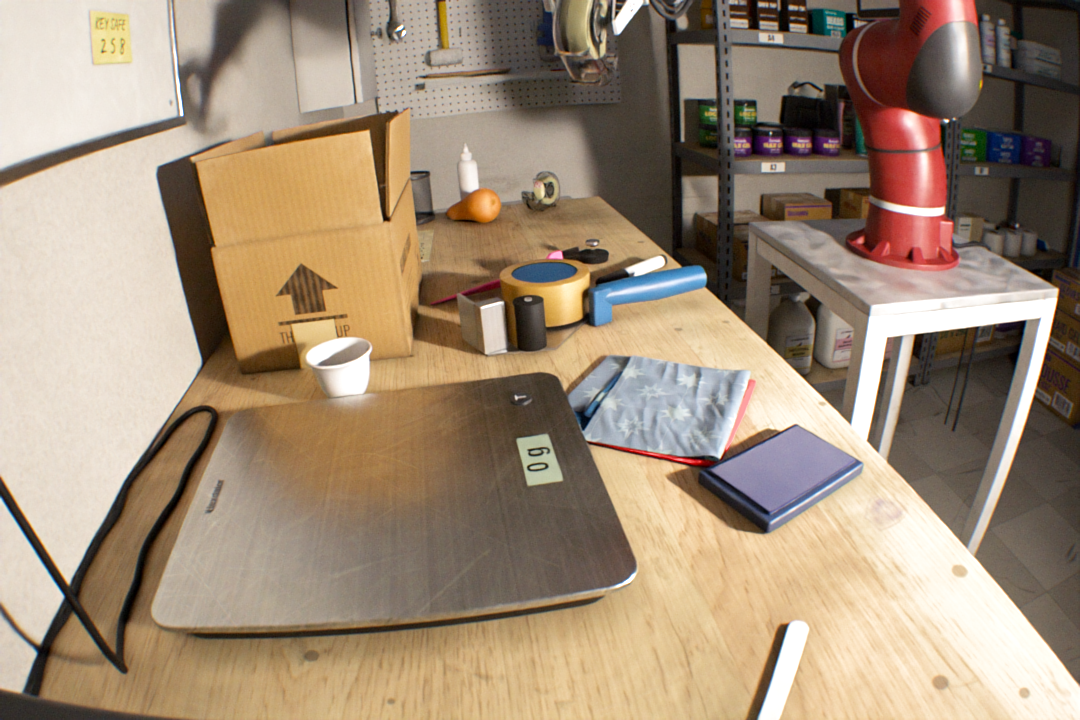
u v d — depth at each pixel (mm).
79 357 435
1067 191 2061
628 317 749
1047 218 2232
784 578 360
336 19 1252
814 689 280
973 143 1905
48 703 146
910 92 668
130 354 530
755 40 1610
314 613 323
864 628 311
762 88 2111
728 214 1822
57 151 384
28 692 265
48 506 356
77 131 418
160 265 614
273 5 1093
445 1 1809
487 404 529
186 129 692
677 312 753
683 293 808
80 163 442
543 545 371
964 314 770
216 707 285
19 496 322
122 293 522
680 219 2281
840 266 890
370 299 658
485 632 345
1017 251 2106
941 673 266
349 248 632
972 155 1926
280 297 645
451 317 786
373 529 391
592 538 373
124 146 527
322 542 380
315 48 1273
